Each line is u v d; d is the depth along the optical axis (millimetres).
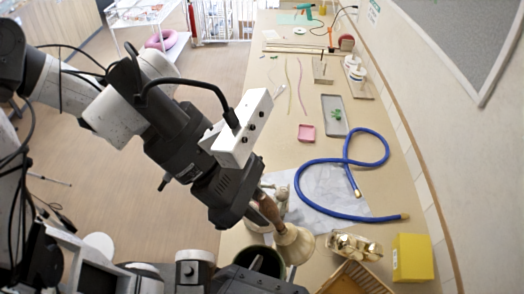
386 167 738
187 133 284
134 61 231
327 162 754
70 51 2799
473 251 398
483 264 357
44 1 2152
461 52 476
